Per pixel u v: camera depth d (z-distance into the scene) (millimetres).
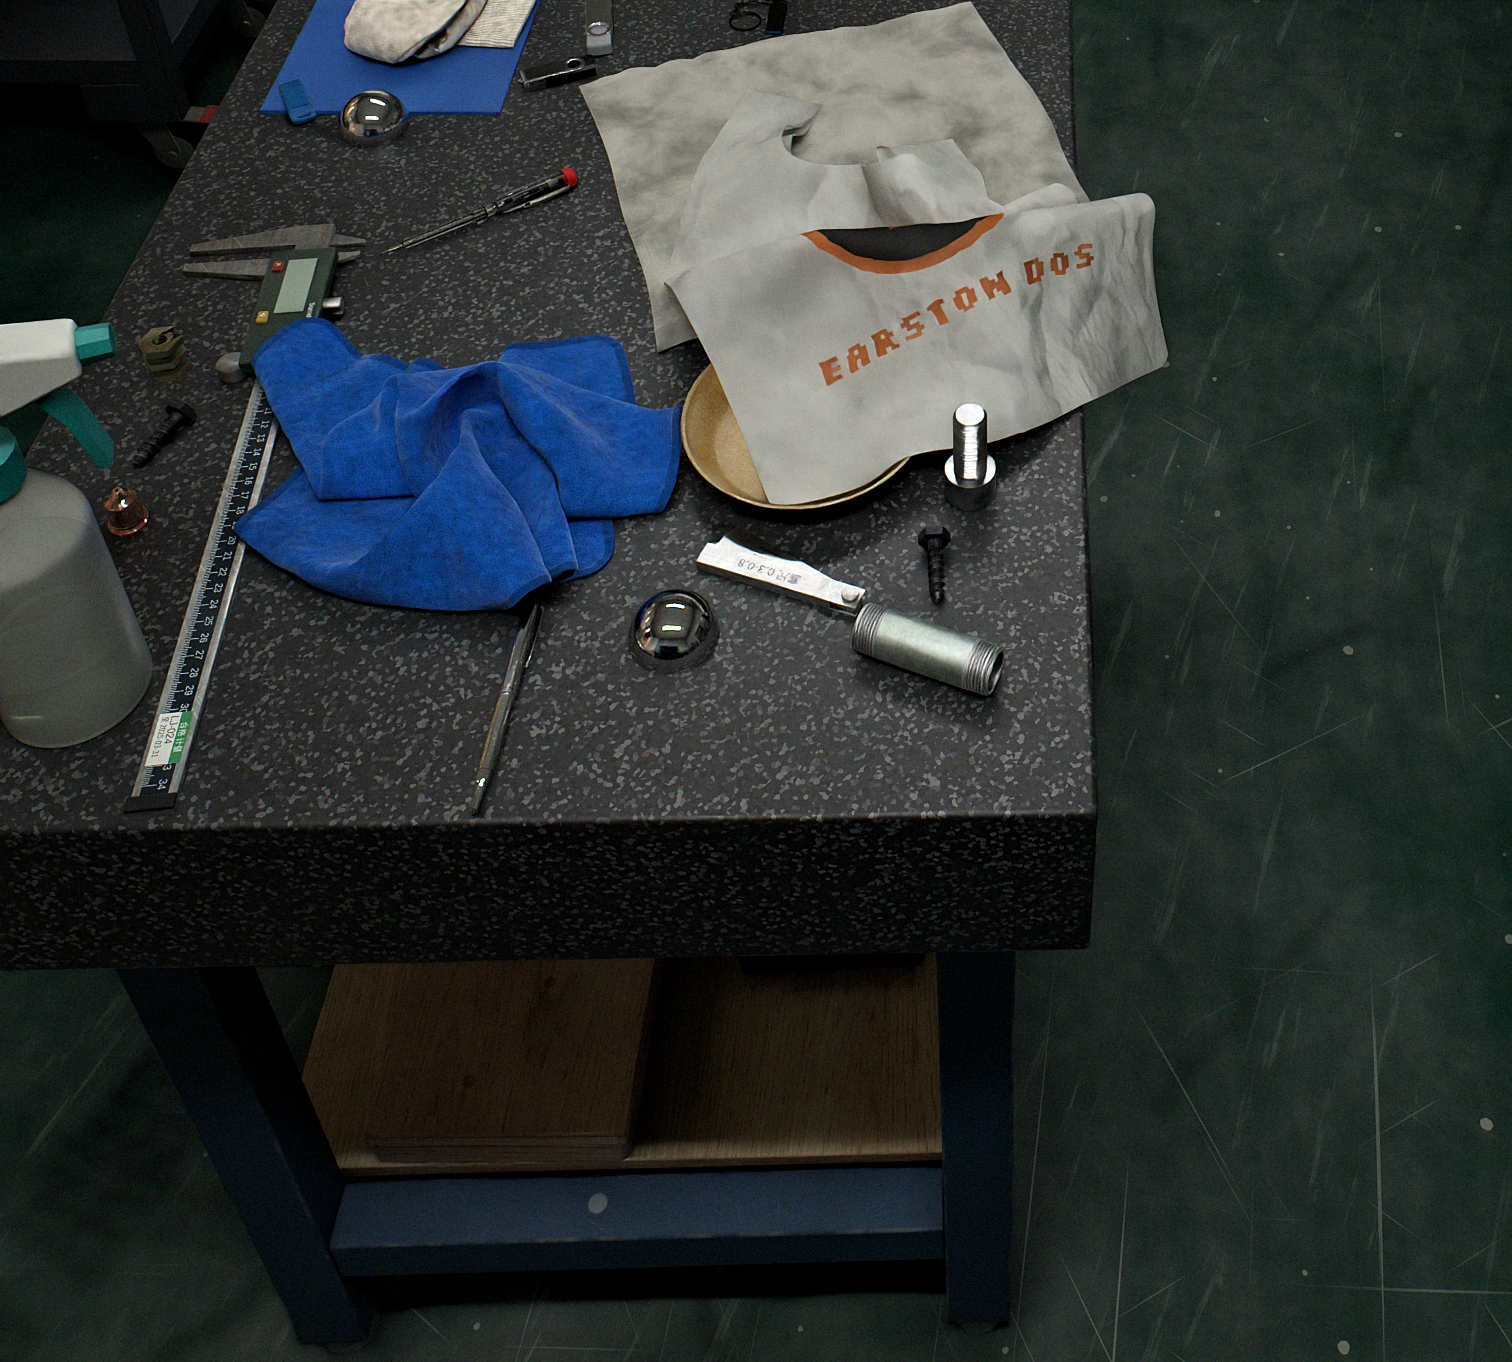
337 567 1040
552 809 958
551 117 1399
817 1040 1508
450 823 950
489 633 1039
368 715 996
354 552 1071
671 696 1013
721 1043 1503
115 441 1136
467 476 1066
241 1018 1229
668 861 976
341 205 1312
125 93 2457
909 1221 1420
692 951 1026
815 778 978
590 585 1068
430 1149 1410
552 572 1056
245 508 1093
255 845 951
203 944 1001
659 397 1183
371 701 1002
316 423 1141
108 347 883
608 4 1495
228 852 954
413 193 1325
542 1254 1410
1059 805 972
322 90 1408
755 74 1447
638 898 994
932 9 1531
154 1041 1207
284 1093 1304
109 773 963
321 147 1360
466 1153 1415
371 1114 1407
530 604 1044
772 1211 1421
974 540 1105
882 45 1484
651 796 966
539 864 972
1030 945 1038
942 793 974
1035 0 1547
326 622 1040
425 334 1217
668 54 1467
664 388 1189
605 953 1024
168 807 942
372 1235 1396
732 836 965
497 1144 1408
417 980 1487
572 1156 1422
